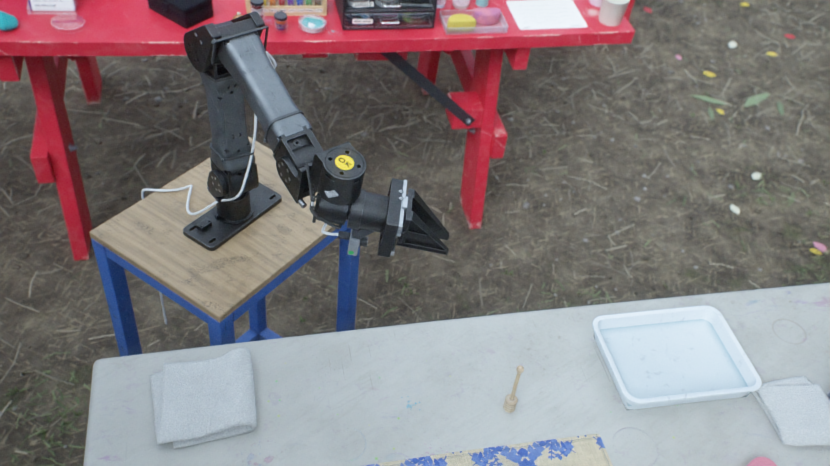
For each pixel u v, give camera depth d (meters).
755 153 3.206
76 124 2.908
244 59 1.267
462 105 2.499
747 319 1.598
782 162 3.183
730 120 3.337
